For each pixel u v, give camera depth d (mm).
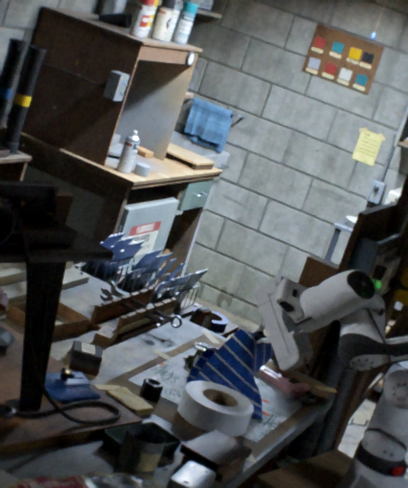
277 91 6065
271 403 2583
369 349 2281
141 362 2571
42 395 2097
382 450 2529
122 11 5221
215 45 6178
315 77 5972
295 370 2865
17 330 2506
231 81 6164
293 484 2581
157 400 2379
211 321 3296
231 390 2427
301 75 6001
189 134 6245
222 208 6268
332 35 5900
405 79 5779
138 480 1866
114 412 2206
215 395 2406
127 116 5377
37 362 2050
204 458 2099
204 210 6318
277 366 2850
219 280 6324
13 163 4516
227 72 6168
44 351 2054
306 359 2398
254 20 6072
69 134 4821
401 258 3110
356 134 5917
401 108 5804
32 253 1853
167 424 2282
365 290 2286
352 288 2273
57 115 4835
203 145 6238
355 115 5913
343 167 5966
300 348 2390
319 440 3136
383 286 2934
